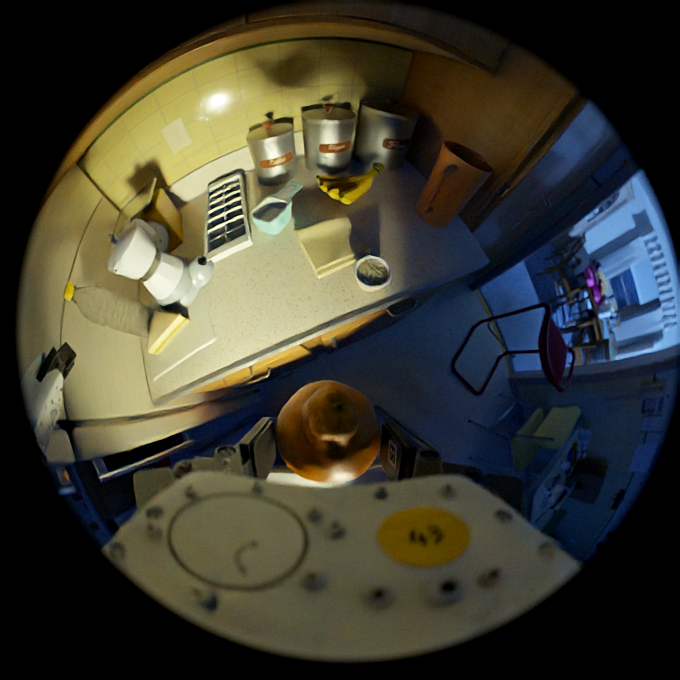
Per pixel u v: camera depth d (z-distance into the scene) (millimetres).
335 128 314
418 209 449
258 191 442
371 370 1277
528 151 168
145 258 207
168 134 164
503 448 1219
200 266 342
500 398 1312
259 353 357
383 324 920
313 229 390
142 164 181
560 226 517
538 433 656
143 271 216
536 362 1422
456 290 1464
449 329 1387
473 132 253
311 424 83
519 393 1243
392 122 313
